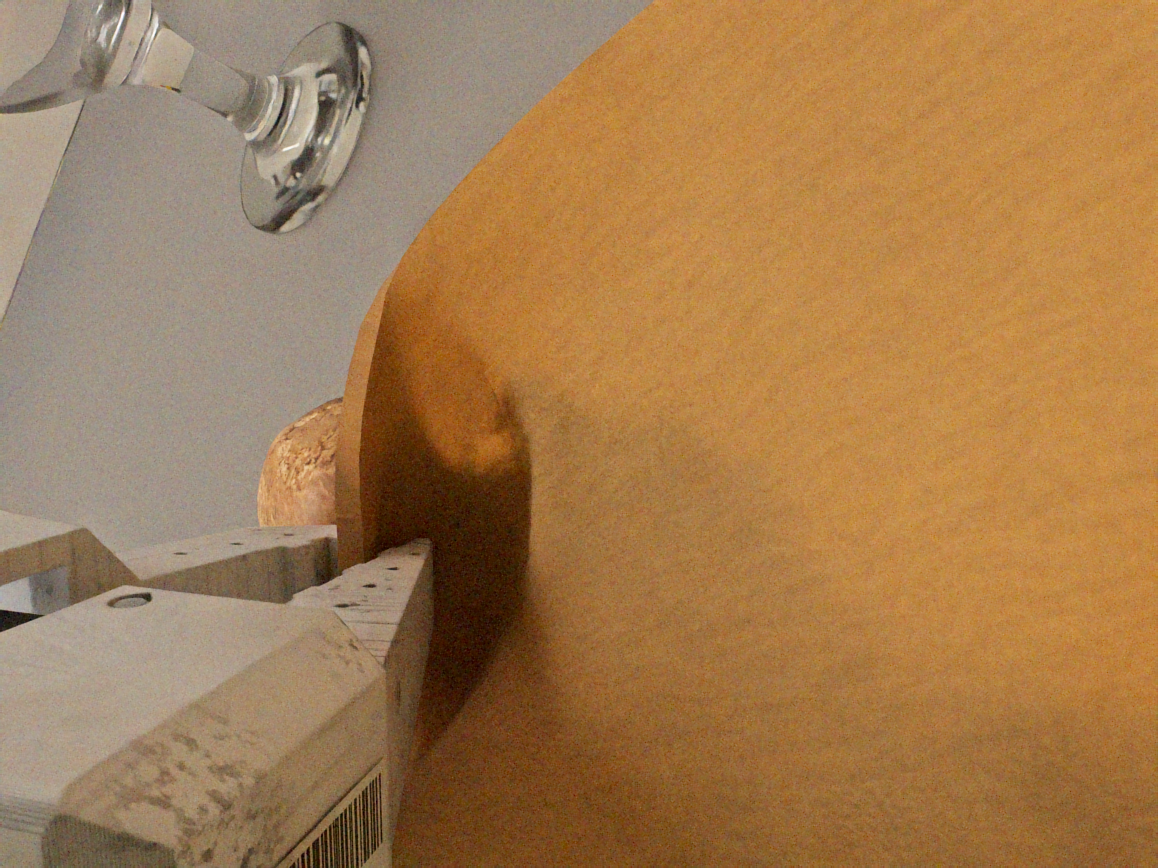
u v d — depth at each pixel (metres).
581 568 0.142
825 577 0.105
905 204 0.106
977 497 0.094
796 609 0.107
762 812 0.100
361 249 0.292
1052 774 0.084
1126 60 0.092
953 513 0.096
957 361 0.099
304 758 0.087
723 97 0.123
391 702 0.111
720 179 0.124
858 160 0.110
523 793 0.118
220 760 0.079
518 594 0.163
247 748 0.082
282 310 0.320
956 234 0.101
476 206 0.141
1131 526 0.084
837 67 0.113
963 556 0.094
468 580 0.179
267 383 0.315
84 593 0.121
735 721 0.106
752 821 0.100
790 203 0.116
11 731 0.076
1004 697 0.088
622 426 0.140
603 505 0.142
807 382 0.113
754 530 0.115
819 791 0.097
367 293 0.283
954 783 0.089
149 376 0.390
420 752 0.188
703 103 0.125
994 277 0.098
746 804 0.101
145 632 0.096
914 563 0.098
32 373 0.510
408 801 0.131
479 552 0.174
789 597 0.108
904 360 0.104
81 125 0.561
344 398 0.148
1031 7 0.099
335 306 0.295
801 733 0.100
